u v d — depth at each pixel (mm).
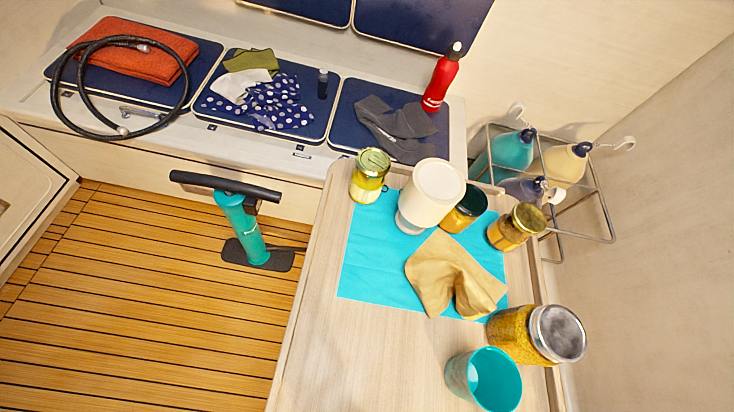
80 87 818
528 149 1103
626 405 935
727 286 760
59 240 1068
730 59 858
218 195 722
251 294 1092
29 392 855
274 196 706
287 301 1104
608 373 1011
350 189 540
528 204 500
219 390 939
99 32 880
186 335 993
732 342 729
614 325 1026
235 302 1069
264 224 1237
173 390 918
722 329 752
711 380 752
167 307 1022
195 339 993
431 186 430
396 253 525
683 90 967
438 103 1008
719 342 752
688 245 862
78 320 958
